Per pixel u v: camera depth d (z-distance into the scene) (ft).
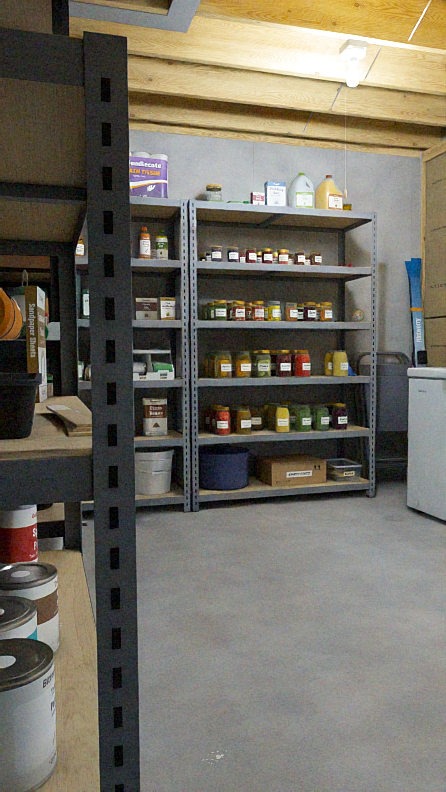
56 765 2.222
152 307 12.279
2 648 2.278
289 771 4.423
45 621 2.978
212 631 6.693
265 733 4.871
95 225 1.758
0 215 3.741
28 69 1.689
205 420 12.916
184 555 9.275
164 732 4.894
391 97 12.406
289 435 12.363
